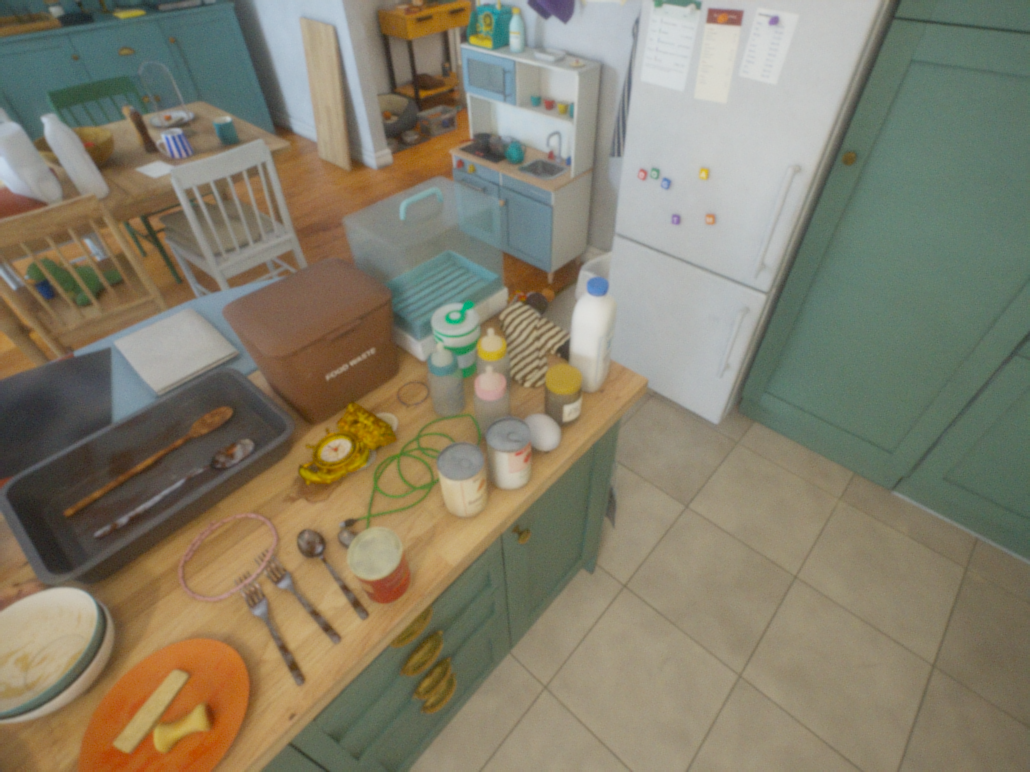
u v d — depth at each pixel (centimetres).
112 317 209.2
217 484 86.7
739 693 152.0
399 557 72.0
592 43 237.0
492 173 277.2
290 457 98.5
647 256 194.3
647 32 152.3
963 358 153.0
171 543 86.5
